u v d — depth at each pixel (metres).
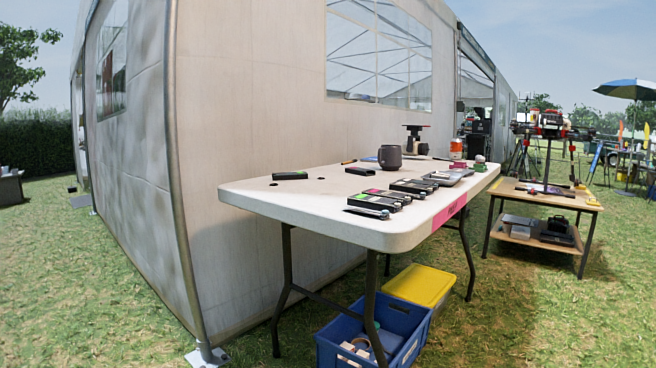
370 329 0.736
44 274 1.491
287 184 0.852
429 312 1.075
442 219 0.620
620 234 2.105
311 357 1.100
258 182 0.883
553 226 1.886
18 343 0.853
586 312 1.162
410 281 1.386
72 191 3.965
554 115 1.670
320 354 0.982
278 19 1.112
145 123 1.056
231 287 1.132
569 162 8.300
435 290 1.291
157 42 0.890
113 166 1.677
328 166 1.205
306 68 1.281
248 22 1.007
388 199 0.612
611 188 4.221
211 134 0.979
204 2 0.853
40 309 1.137
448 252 2.068
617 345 0.871
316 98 1.361
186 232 0.927
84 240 2.128
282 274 1.351
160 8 0.850
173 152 0.852
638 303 1.089
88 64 2.291
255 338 1.204
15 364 0.727
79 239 2.145
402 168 1.158
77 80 4.476
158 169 1.020
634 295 1.183
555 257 1.833
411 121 2.197
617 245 1.883
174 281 1.138
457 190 0.771
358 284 1.681
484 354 1.038
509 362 0.965
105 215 2.362
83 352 0.939
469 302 1.429
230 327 1.149
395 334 1.219
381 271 1.830
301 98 1.287
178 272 1.072
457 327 1.238
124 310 1.292
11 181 3.116
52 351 0.874
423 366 1.005
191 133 0.922
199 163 0.962
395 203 0.584
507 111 7.206
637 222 2.344
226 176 1.053
